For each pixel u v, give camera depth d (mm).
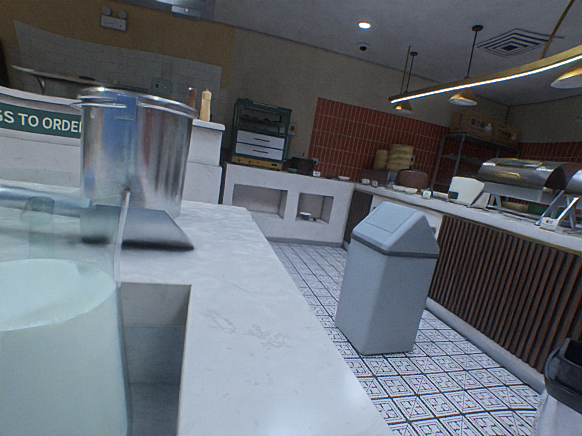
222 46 3875
